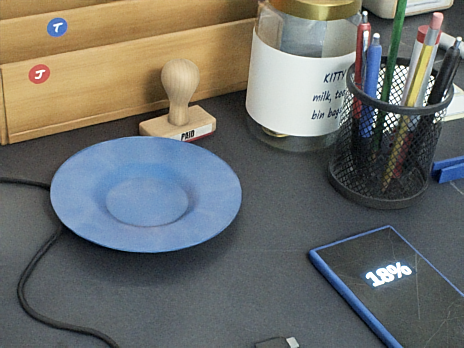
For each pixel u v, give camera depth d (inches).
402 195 25.21
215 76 29.52
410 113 23.19
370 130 23.95
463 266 23.53
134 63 27.31
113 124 28.08
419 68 22.31
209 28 28.17
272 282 22.35
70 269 22.12
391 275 22.40
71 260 22.41
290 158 27.27
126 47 26.78
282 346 20.15
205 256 22.98
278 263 22.99
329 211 25.11
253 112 27.34
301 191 25.83
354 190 25.39
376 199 25.16
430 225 24.95
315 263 22.86
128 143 26.10
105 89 27.31
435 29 21.36
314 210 25.09
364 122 23.96
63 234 23.25
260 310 21.45
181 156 25.84
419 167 26.98
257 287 22.14
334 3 24.41
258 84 26.58
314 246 23.72
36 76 25.62
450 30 36.48
